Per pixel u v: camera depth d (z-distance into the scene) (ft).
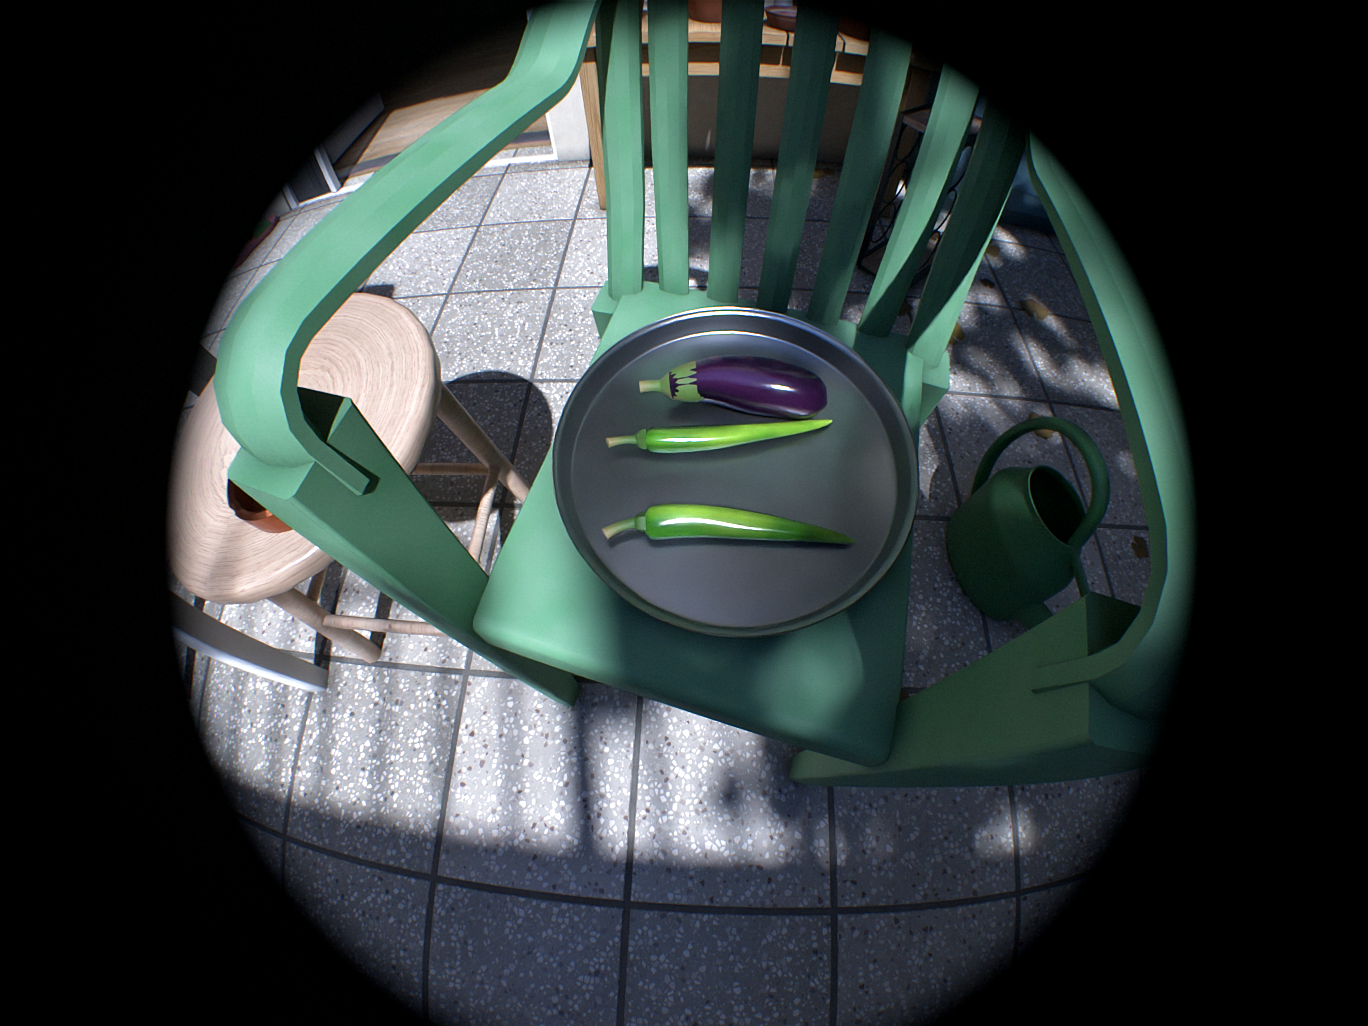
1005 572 2.184
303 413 0.548
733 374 1.194
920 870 1.982
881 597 1.096
